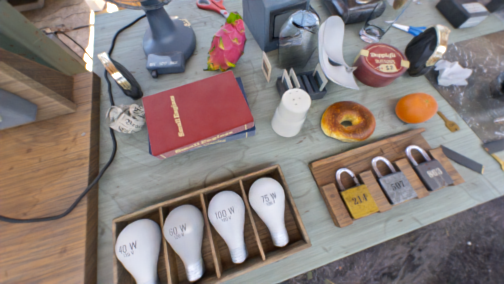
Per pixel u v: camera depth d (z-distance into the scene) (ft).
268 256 0.842
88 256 0.867
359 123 1.106
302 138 1.158
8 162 1.034
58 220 0.912
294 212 0.894
